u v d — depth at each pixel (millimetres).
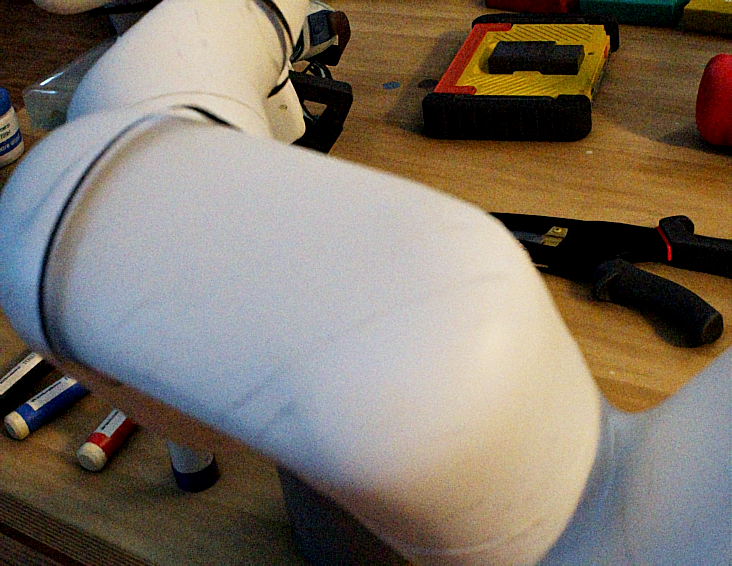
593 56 1071
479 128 1001
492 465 301
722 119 899
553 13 1151
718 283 780
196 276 322
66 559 853
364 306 296
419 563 369
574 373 331
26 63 3961
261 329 307
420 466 290
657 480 338
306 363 297
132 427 724
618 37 1124
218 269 320
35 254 357
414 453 287
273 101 740
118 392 386
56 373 800
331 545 595
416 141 1022
